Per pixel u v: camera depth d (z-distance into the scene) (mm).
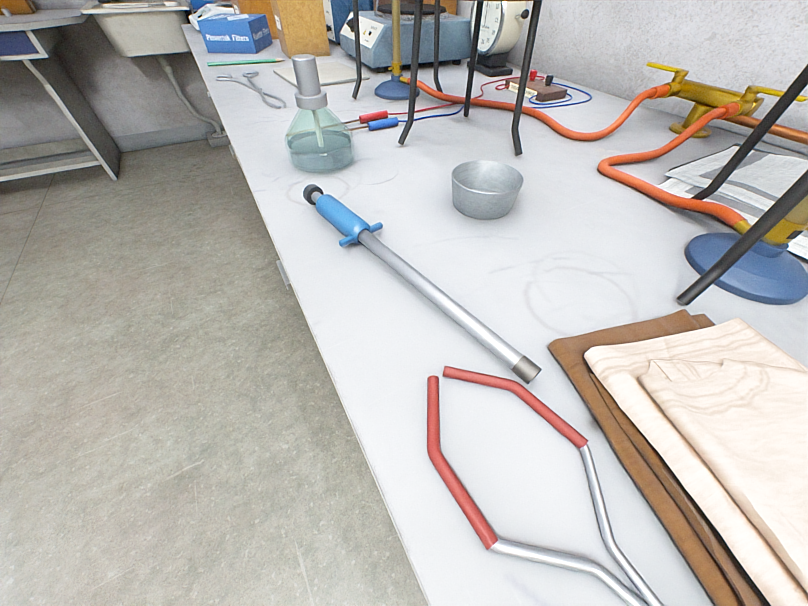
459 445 162
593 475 149
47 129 1960
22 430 923
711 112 371
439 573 128
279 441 911
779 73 414
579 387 176
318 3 701
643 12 512
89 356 1093
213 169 2042
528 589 125
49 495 814
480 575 128
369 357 196
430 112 503
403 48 644
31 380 1030
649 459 146
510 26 592
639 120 491
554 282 243
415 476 152
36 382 1025
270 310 1244
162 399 992
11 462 865
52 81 1606
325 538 761
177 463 869
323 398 1001
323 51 762
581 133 425
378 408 174
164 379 1038
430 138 432
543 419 171
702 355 179
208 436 918
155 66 2005
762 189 317
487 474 153
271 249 1500
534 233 286
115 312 1227
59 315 1214
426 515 141
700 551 126
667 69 443
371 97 552
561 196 331
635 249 272
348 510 800
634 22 526
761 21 412
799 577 102
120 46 1662
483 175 326
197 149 2245
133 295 1289
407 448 160
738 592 114
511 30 598
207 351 1113
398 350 200
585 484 150
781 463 133
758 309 227
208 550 743
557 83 621
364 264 255
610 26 558
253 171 360
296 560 733
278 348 1125
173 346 1125
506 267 255
